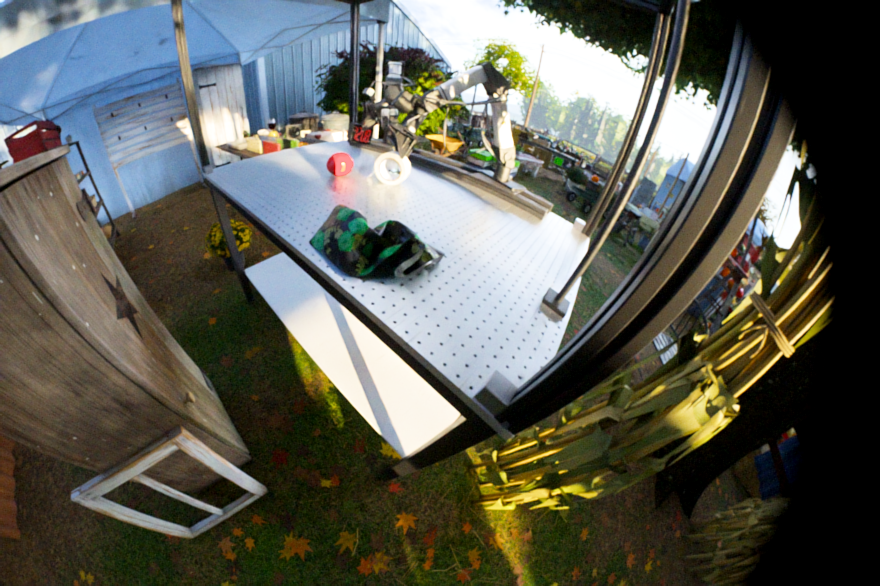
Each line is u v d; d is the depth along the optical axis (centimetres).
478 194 79.1
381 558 69.7
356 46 95.6
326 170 90.2
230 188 80.4
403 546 72.9
